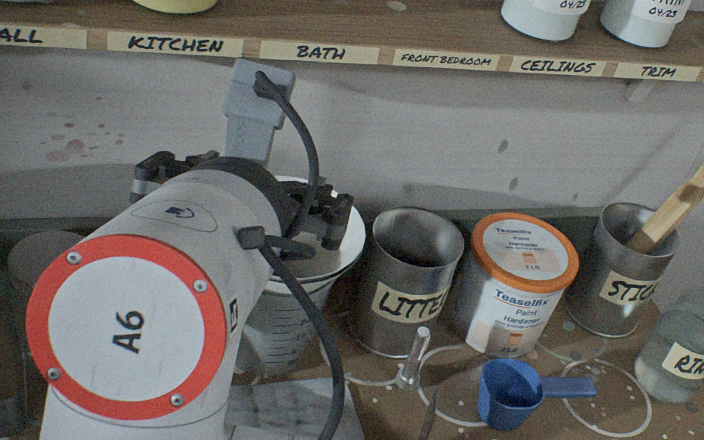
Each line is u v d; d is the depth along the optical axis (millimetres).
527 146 1023
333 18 730
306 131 479
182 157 873
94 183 859
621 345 1060
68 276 340
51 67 768
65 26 615
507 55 762
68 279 341
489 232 970
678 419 985
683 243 1249
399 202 1012
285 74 520
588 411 960
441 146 979
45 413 379
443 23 777
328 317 973
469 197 1045
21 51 750
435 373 947
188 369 350
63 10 631
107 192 870
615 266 1006
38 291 341
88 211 877
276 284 773
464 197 1042
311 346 933
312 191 484
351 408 878
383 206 1008
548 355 1014
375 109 915
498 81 946
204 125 858
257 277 412
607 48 825
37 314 343
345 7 753
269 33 682
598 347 1047
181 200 400
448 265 882
